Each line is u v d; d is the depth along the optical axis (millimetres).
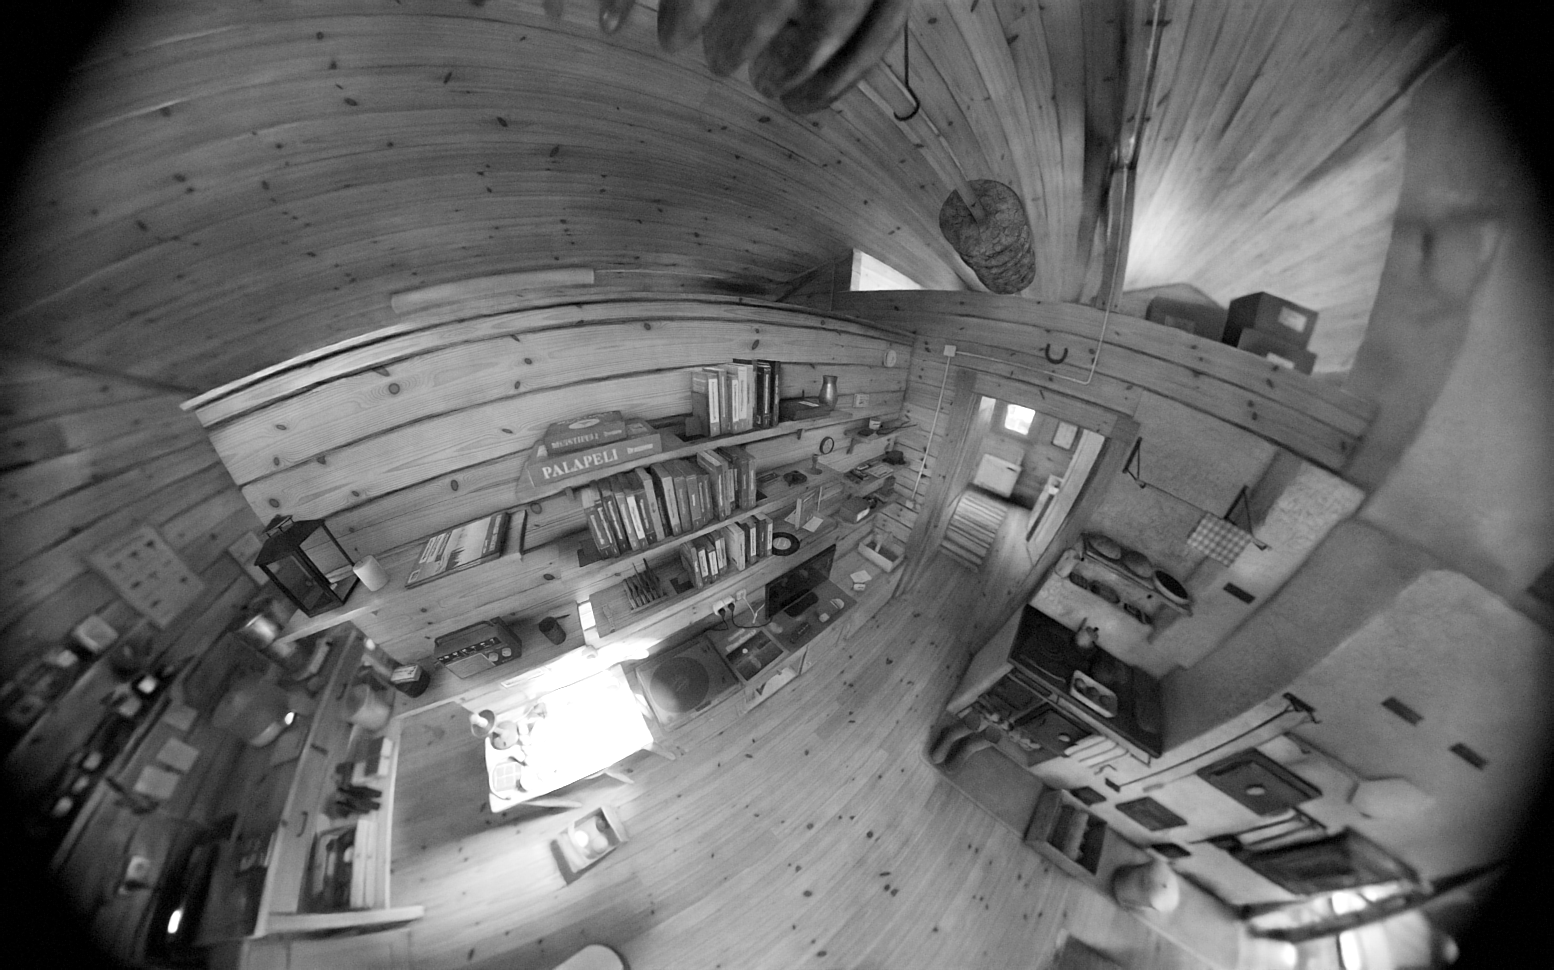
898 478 2093
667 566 1107
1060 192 773
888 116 573
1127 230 475
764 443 1199
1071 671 888
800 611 1641
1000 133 535
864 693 1660
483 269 834
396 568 365
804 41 104
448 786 595
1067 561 1120
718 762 1230
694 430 804
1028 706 960
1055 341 979
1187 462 582
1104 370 827
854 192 1078
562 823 717
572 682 1004
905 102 209
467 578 583
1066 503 2332
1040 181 746
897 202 1153
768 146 736
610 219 945
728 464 903
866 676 1779
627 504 690
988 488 4376
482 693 686
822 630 1532
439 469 457
